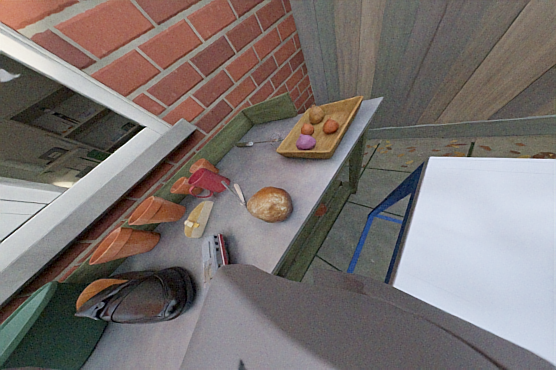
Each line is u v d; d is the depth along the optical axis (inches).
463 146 30.78
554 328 3.59
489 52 19.37
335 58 27.71
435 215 6.04
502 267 4.48
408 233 6.14
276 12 20.96
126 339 9.73
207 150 20.41
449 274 4.93
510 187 5.43
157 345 8.22
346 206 36.00
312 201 8.79
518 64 19.18
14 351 8.08
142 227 18.04
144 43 13.00
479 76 21.79
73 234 13.30
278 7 20.89
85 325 10.71
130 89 13.46
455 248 5.21
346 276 2.83
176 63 15.12
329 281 3.23
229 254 9.63
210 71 17.70
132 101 14.11
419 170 8.23
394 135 39.52
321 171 9.94
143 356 8.25
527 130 25.73
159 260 13.73
